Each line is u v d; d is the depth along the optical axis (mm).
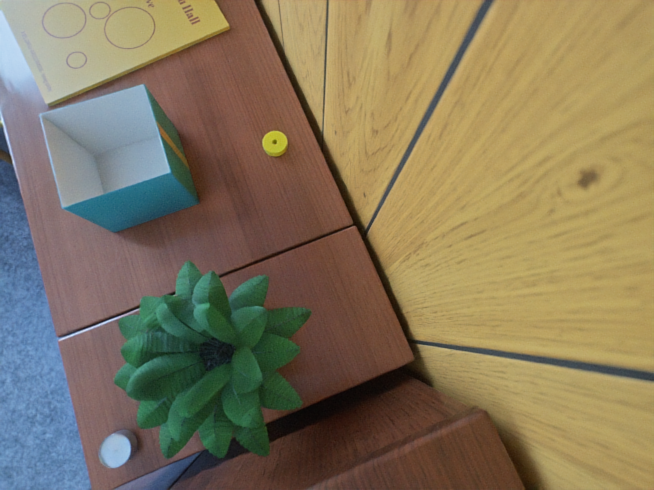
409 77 217
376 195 373
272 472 318
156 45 517
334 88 370
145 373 266
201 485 362
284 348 299
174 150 428
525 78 135
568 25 113
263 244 460
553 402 200
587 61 111
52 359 1135
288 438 406
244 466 367
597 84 111
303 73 475
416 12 185
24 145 487
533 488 271
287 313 322
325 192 476
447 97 187
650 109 100
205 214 468
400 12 200
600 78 109
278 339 301
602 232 129
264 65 519
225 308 312
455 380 351
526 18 126
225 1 543
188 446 407
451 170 212
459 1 153
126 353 285
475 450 243
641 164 107
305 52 425
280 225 466
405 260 362
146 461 404
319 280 450
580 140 123
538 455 242
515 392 239
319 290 448
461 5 153
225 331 281
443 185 228
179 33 522
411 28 195
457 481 239
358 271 453
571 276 151
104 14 528
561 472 222
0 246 1214
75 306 441
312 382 424
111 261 454
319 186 478
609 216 124
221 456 292
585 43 110
